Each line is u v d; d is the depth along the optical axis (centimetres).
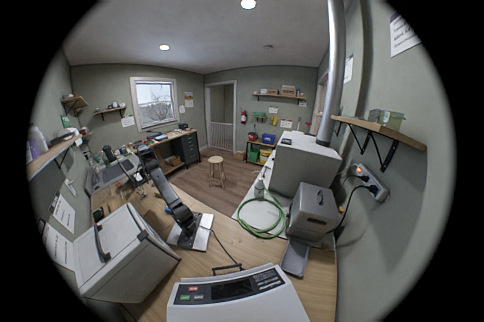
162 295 16.2
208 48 118.9
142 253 16.1
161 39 72.4
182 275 24.7
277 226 47.0
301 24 55.3
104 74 70.0
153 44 76.4
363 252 17.8
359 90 37.8
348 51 39.9
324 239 37.2
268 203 60.7
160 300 14.4
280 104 214.6
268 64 181.0
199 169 247.6
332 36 28.1
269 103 224.2
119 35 36.0
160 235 37.2
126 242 14.7
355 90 42.0
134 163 92.2
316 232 33.9
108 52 48.2
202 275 26.2
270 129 249.9
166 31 61.5
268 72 192.8
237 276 22.3
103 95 82.4
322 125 54.6
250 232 44.5
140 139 166.7
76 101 33.9
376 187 21.3
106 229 14.9
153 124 181.0
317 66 140.7
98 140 94.5
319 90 148.4
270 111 231.1
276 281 17.4
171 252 25.5
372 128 15.9
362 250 18.6
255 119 255.8
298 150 50.7
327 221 29.7
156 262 19.7
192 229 39.4
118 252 11.8
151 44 74.9
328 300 14.2
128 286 9.9
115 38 36.3
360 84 35.9
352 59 37.7
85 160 58.9
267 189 70.1
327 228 30.7
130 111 133.8
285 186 62.8
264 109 235.4
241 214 53.7
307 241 38.1
